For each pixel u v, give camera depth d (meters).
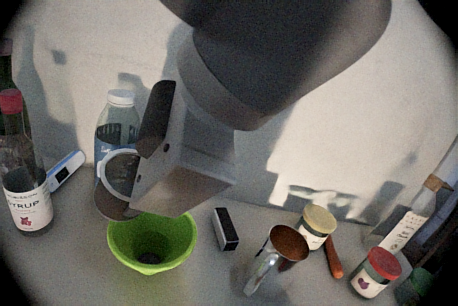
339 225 0.634
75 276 0.319
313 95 0.483
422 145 0.550
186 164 0.119
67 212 0.414
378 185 0.613
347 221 0.682
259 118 0.128
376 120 0.513
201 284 0.377
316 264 0.485
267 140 0.536
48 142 0.528
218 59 0.105
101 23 0.403
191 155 0.124
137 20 0.404
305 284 0.431
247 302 0.370
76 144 0.532
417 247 2.089
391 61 0.445
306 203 0.638
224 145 0.146
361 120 0.513
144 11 0.397
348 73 0.459
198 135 0.135
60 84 0.458
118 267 0.358
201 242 0.455
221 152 0.140
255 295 0.385
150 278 0.359
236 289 0.386
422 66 0.448
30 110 0.484
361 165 0.577
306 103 0.492
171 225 0.390
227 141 0.150
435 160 0.576
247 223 0.540
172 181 0.132
